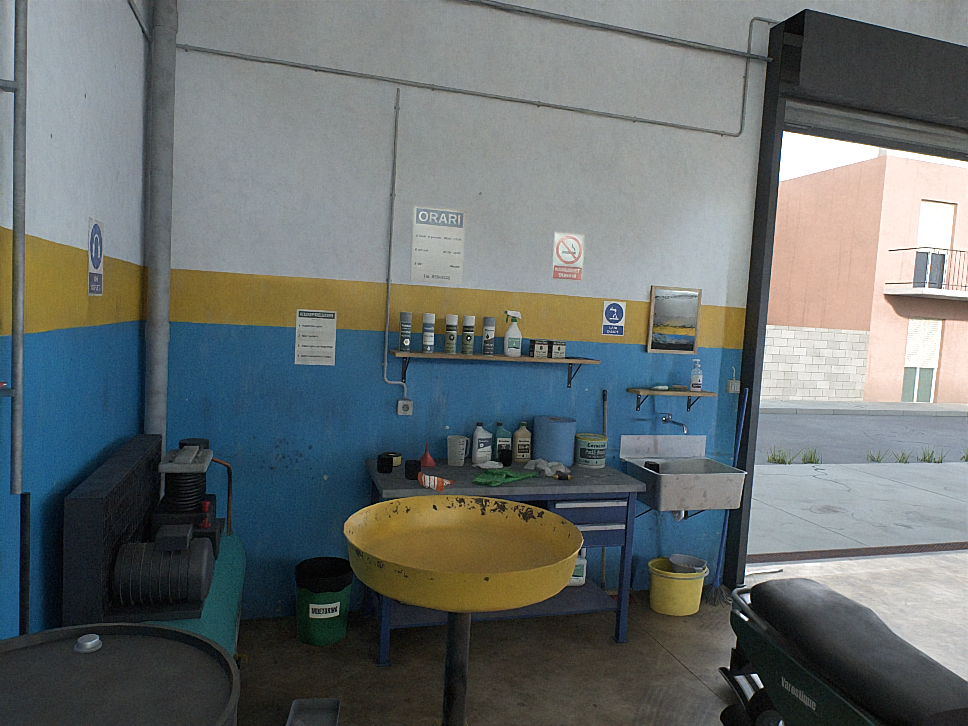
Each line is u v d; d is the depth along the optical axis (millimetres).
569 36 3884
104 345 2651
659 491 3809
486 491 3274
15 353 1660
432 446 3849
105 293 2637
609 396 4154
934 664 1946
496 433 3815
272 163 3472
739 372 4419
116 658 1274
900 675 1870
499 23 3758
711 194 4246
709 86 4178
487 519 1405
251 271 3485
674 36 4080
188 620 2223
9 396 1656
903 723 1771
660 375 4247
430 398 3822
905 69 4238
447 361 3833
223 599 2556
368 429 3733
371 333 3693
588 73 3937
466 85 3733
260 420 3560
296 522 3660
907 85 4253
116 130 2713
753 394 4306
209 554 2244
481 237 3831
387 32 3585
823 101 4241
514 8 3725
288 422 3603
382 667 3216
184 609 2191
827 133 4318
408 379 3775
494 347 3908
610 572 4260
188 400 3448
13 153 1629
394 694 2996
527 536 1360
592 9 3912
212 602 2452
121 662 1261
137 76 3049
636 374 4196
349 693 2983
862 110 4412
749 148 4299
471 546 1361
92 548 2031
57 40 1992
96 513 2026
